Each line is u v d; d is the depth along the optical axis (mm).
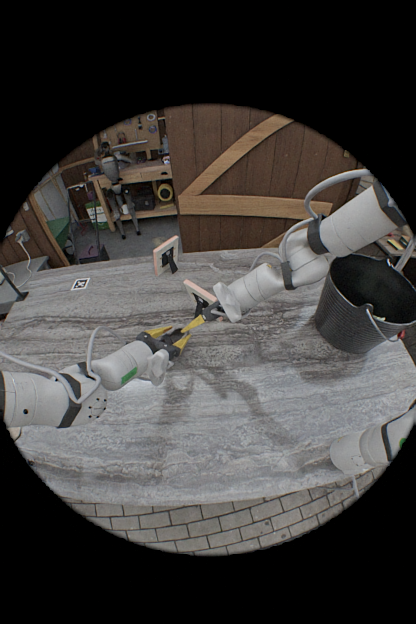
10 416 173
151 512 1047
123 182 2533
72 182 2845
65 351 710
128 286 916
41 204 2341
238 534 965
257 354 683
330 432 523
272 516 1019
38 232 1163
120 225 2765
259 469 480
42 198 2338
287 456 495
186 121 778
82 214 3325
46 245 1252
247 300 421
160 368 417
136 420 562
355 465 392
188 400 595
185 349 703
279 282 375
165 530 984
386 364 637
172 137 844
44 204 2409
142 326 771
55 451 502
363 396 577
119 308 833
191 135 833
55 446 511
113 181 2304
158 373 422
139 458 502
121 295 881
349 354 669
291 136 781
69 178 2778
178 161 938
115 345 721
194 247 1357
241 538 950
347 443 426
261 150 859
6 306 1113
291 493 1088
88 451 509
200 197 1068
